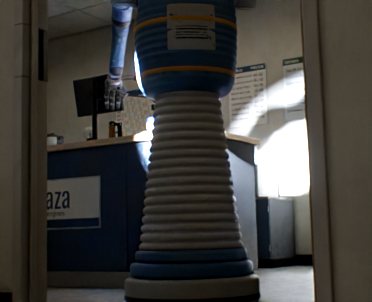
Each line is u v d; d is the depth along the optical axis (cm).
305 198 620.4
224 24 300.5
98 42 776.1
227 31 301.8
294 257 620.0
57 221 427.5
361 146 155.5
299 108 631.8
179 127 294.6
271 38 655.6
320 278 156.9
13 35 222.8
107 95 420.0
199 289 272.2
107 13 728.6
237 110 667.5
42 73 226.2
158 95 304.7
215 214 287.4
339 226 156.5
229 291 276.0
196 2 296.4
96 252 408.6
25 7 221.5
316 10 164.1
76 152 425.3
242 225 405.3
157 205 291.8
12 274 211.1
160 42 295.5
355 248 154.0
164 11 296.3
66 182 426.6
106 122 757.9
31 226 213.4
